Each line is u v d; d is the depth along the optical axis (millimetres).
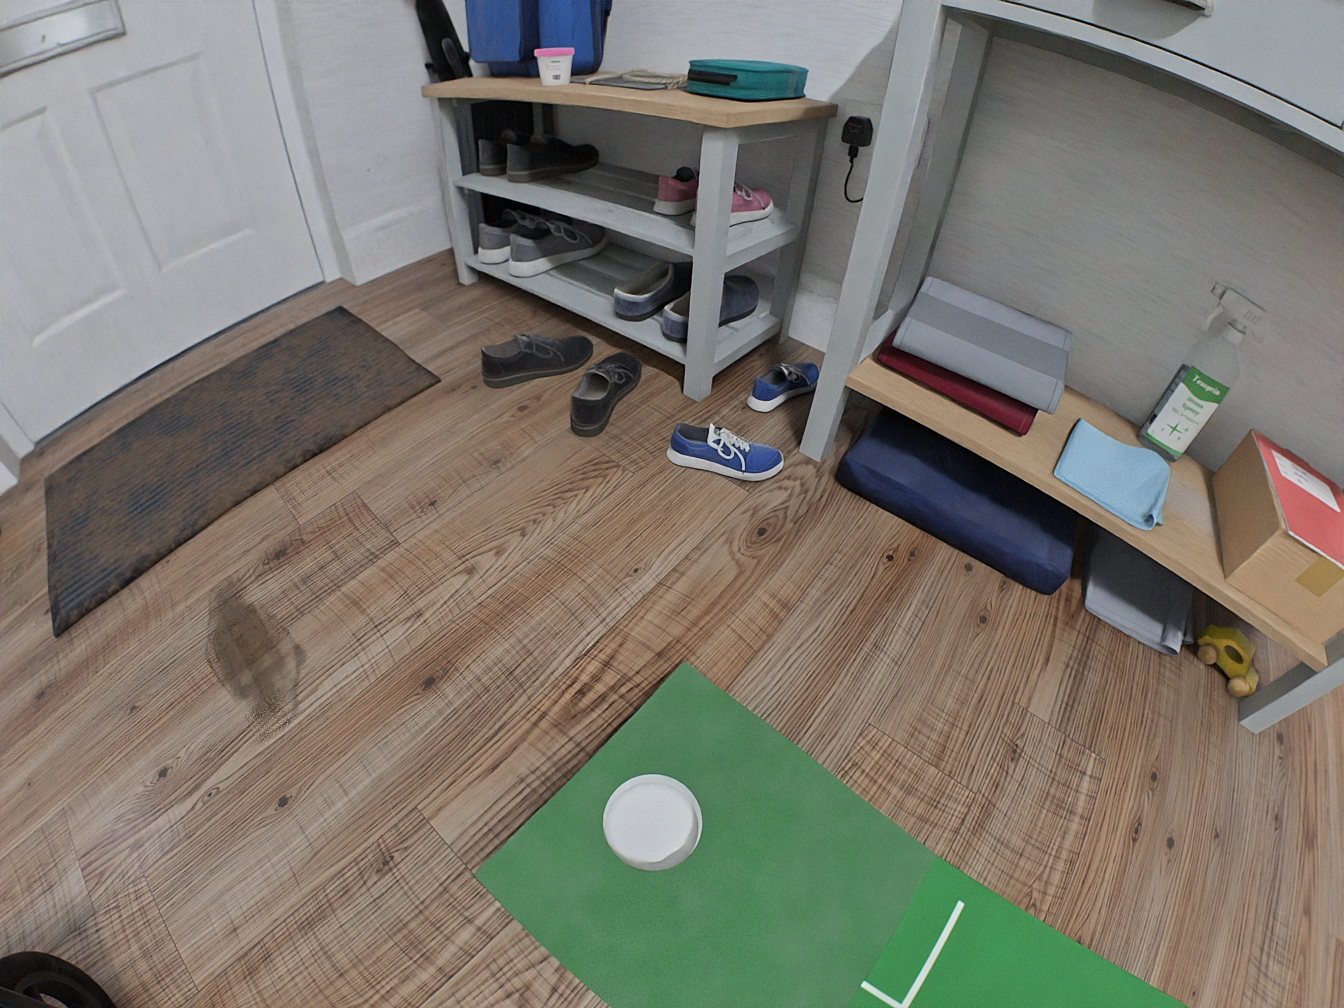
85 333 820
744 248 806
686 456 813
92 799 399
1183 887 383
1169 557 516
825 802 473
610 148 1133
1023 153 632
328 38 853
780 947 386
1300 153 345
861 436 815
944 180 690
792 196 875
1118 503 558
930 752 531
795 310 1064
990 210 717
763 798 470
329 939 369
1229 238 486
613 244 1257
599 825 445
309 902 389
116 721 471
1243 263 487
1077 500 578
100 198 719
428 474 796
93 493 720
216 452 805
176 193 853
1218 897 364
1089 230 628
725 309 962
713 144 631
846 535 746
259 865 403
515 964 380
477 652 601
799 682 593
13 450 759
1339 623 383
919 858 446
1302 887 340
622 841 465
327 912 386
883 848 451
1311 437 507
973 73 568
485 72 1191
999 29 519
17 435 759
